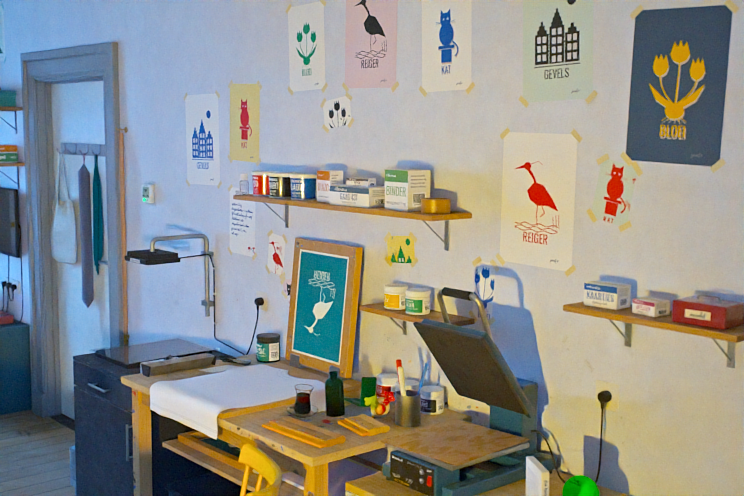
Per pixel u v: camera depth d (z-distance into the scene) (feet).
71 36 18.559
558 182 10.027
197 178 15.456
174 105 15.840
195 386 12.118
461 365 9.932
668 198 9.080
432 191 11.445
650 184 9.214
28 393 21.202
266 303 14.237
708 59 8.677
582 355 9.961
